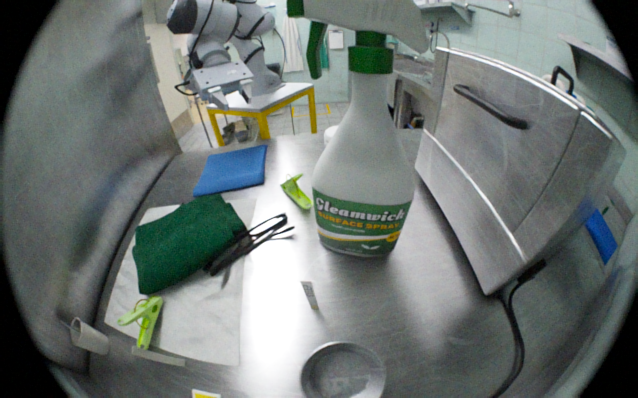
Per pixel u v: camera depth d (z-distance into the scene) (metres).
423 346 0.156
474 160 0.194
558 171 0.083
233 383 0.132
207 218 0.264
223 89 0.343
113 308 0.163
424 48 0.098
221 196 0.331
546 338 0.100
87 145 0.187
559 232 0.086
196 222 0.256
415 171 0.372
